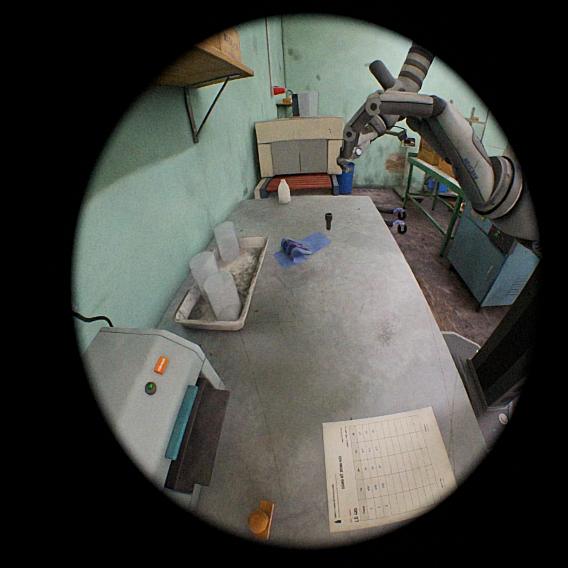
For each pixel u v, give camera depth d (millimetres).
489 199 173
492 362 740
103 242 336
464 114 2721
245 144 1199
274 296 557
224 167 924
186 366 260
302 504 240
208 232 803
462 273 1590
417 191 3316
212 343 452
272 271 636
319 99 2844
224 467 275
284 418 334
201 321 448
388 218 2716
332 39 2311
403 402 339
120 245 382
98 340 262
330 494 246
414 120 187
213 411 269
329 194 1347
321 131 1251
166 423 204
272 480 264
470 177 171
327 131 1250
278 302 540
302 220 886
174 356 258
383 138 3140
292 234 799
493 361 735
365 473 263
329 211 946
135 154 400
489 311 1453
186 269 653
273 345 446
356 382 376
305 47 2393
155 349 248
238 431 317
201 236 749
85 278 296
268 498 245
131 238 414
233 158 1026
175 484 195
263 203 1067
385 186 3639
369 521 216
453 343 1000
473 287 1447
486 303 1352
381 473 260
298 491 253
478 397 775
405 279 582
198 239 728
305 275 615
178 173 583
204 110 693
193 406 271
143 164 431
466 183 178
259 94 1432
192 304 532
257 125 1233
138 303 438
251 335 467
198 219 723
